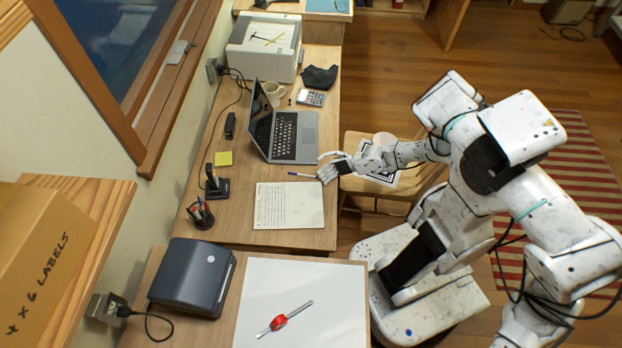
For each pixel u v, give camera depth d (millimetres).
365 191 1734
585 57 3146
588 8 3263
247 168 1457
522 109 596
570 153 2475
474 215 800
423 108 848
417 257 1183
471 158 720
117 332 978
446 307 1486
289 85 1766
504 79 2947
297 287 1061
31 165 640
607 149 2510
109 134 873
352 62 3047
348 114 2673
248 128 1296
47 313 467
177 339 974
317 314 1017
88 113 788
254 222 1297
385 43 3219
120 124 892
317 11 1880
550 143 562
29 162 635
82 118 769
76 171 762
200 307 909
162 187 1202
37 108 644
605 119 2688
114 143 898
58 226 469
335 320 1008
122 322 1001
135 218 1032
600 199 2253
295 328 993
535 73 3001
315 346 967
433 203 974
